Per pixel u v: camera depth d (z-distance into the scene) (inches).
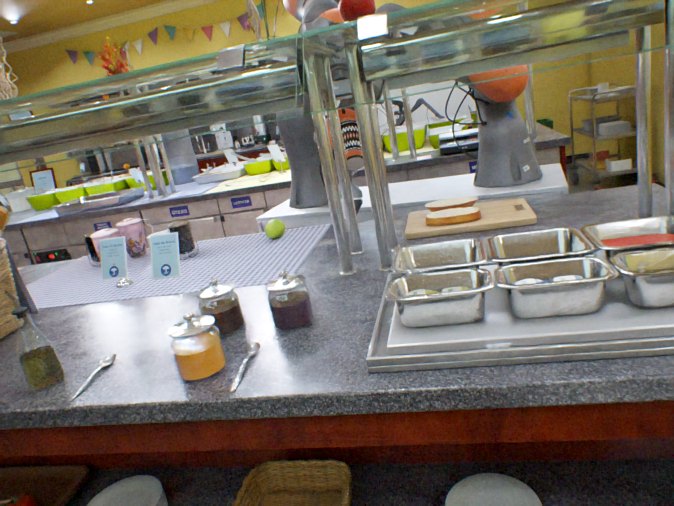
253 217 116.72
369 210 73.20
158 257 47.40
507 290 31.68
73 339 46.32
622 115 200.79
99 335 46.08
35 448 37.65
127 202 126.46
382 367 30.98
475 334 31.15
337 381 31.12
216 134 265.34
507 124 68.58
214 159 256.64
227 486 47.59
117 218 125.47
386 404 29.44
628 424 28.29
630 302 31.43
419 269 36.47
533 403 27.68
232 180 133.16
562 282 29.96
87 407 33.91
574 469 41.92
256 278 53.54
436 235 56.25
